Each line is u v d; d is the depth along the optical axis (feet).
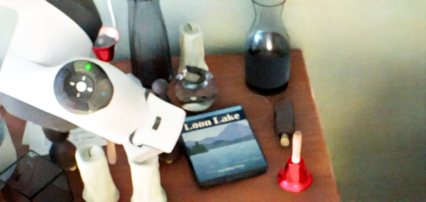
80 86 2.967
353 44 5.435
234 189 4.355
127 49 5.071
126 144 3.609
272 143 4.616
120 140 3.444
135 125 3.348
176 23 4.989
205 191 4.327
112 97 3.011
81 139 4.491
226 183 4.379
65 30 3.121
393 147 6.401
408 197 6.991
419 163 6.638
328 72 5.595
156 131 3.438
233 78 4.965
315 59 5.472
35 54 3.084
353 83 5.732
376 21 5.315
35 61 3.083
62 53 3.124
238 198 4.315
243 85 4.929
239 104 4.812
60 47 3.116
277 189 4.382
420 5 5.283
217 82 4.927
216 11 4.980
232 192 4.339
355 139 6.226
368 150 6.366
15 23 4.746
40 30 3.091
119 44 5.027
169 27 5.003
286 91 4.927
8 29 4.770
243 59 5.095
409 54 5.619
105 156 4.435
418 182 6.846
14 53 3.106
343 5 5.150
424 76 5.826
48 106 3.054
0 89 3.105
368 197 6.869
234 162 4.418
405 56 5.626
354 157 6.399
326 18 5.206
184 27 4.692
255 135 4.576
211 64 5.036
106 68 3.008
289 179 4.355
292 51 5.192
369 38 5.422
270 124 4.719
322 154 4.591
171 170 4.408
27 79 3.051
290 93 4.918
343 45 5.423
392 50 5.554
